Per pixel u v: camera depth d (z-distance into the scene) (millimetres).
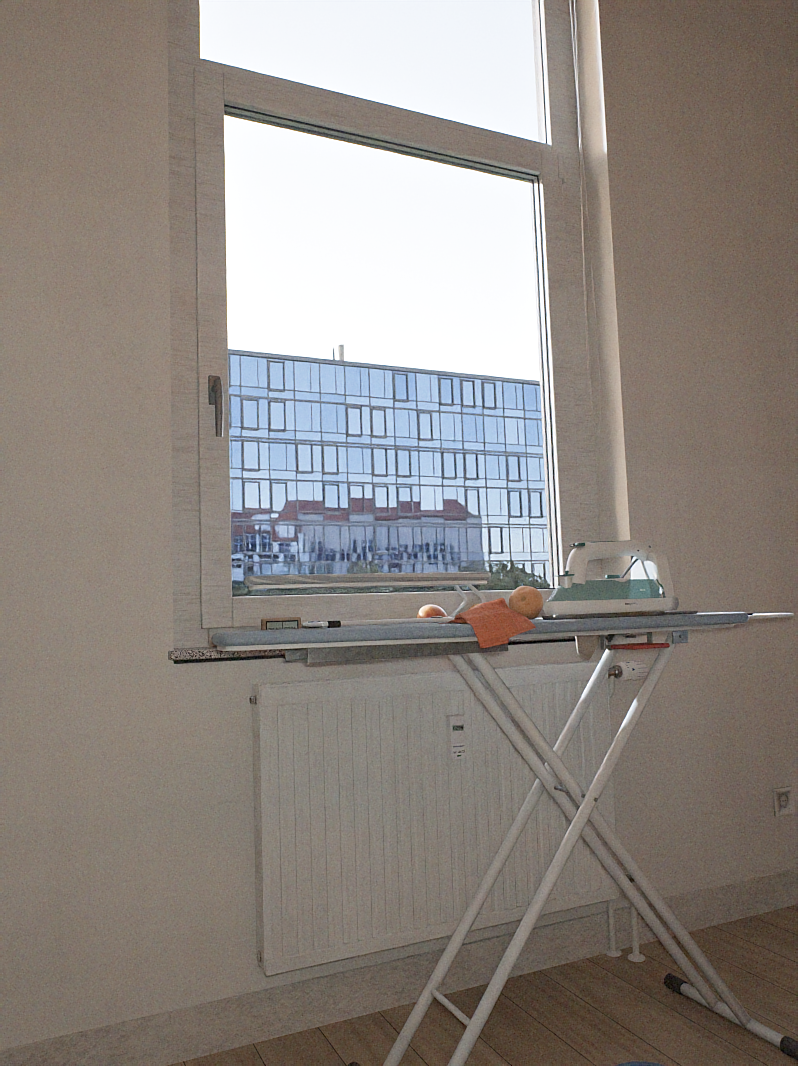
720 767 2391
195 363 1990
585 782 2061
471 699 1953
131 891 1698
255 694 1765
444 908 1872
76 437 1737
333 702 1805
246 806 1812
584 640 1947
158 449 1806
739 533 2511
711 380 2523
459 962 1976
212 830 1777
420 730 1888
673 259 2505
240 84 2087
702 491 2464
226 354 2004
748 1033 1727
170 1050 1689
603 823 1619
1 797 1615
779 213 2725
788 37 2829
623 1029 1762
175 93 2033
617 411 2384
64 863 1651
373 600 2104
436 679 1914
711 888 2320
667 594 1607
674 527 2405
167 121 1885
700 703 2382
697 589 2419
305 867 1744
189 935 1737
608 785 2094
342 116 2200
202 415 1965
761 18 2780
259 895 1728
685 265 2523
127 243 1820
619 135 2461
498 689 1552
